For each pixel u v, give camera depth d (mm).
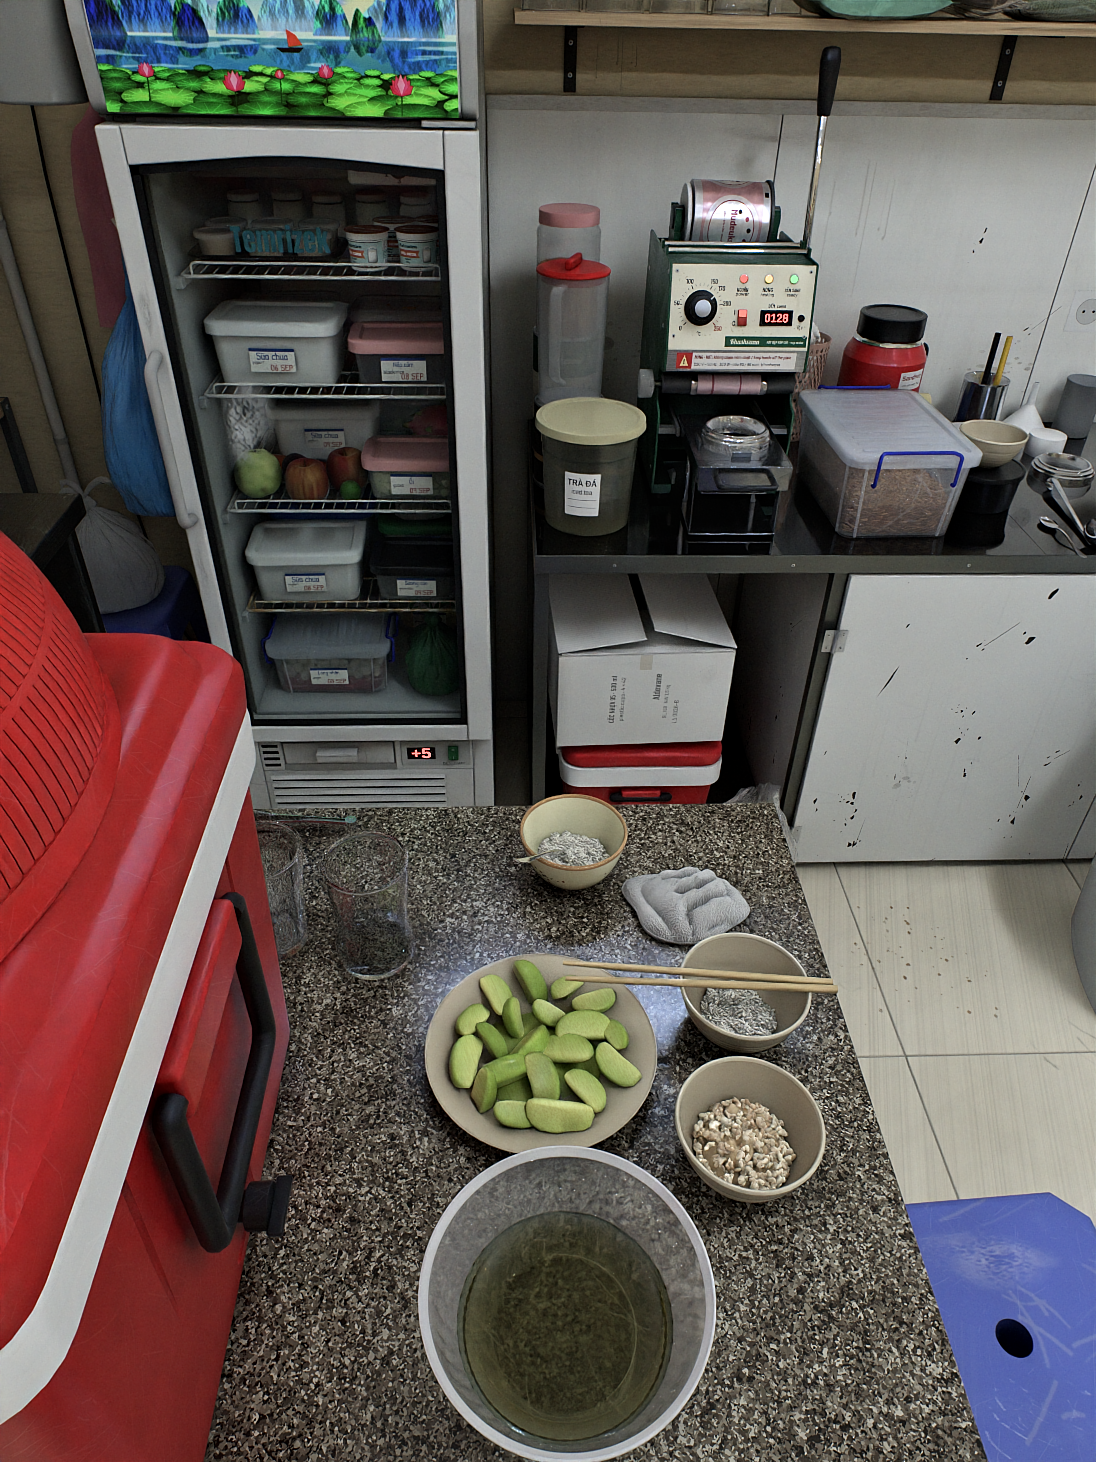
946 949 1937
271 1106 812
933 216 1902
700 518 1722
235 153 1301
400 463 1689
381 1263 737
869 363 1852
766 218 1665
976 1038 1774
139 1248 506
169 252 1441
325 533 1861
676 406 1972
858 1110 844
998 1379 896
